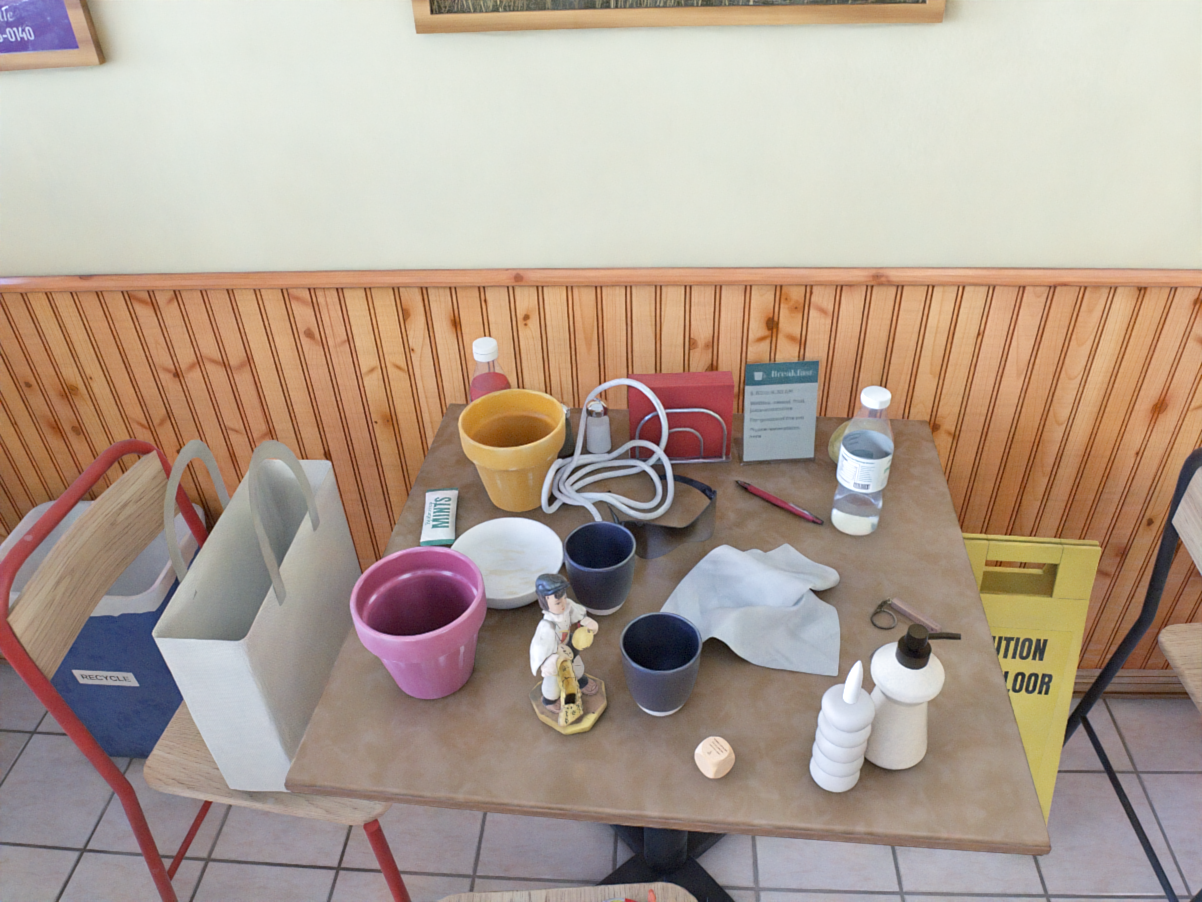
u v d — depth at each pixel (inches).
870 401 42.12
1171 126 45.75
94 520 47.74
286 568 43.97
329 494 49.62
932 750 36.03
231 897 61.59
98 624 60.06
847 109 46.57
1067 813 64.10
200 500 66.33
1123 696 71.65
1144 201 48.24
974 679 38.76
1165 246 49.66
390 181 50.62
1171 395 55.41
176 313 56.77
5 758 71.27
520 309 55.01
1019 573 56.11
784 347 55.32
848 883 60.85
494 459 45.59
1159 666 70.22
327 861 63.60
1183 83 44.44
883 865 61.76
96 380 60.34
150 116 49.17
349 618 52.77
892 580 43.76
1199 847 61.35
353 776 36.15
